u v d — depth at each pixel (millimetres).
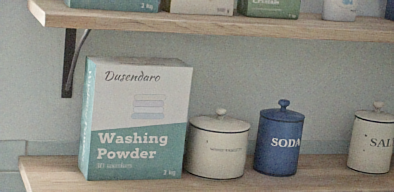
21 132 1646
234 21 1472
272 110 1673
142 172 1565
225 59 1741
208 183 1585
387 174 1759
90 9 1449
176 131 1564
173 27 1415
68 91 1641
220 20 1467
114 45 1655
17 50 1597
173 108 1549
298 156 1686
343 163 1813
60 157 1662
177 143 1572
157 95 1530
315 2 1769
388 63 1871
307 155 1850
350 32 1527
